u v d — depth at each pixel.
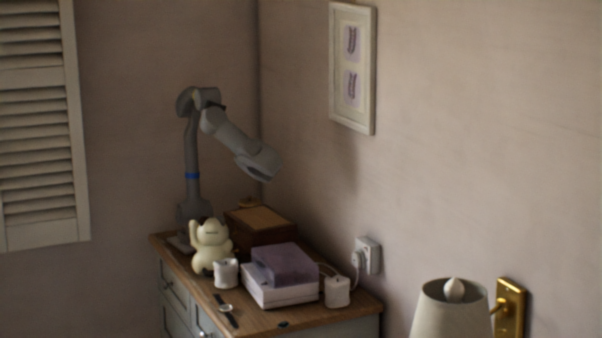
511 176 1.780
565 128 1.611
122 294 3.028
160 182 2.983
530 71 1.683
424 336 1.574
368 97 2.275
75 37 2.546
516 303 1.782
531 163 1.715
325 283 2.324
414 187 2.147
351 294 2.407
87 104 2.803
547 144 1.663
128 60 2.826
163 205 3.010
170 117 2.939
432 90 2.016
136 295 3.053
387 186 2.276
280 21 2.805
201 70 2.945
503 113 1.778
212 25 2.921
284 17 2.771
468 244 1.957
